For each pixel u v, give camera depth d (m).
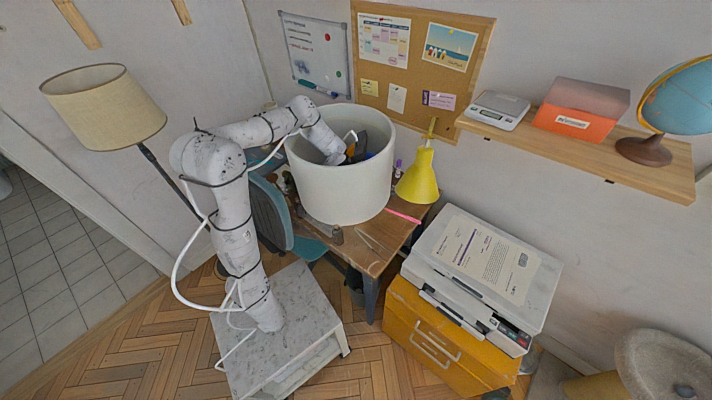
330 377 1.266
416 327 0.915
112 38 0.942
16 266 1.748
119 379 1.293
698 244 0.667
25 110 0.859
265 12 1.177
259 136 0.568
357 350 1.341
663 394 0.738
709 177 0.560
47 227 1.968
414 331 1.031
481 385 0.916
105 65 0.892
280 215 0.889
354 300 1.453
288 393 1.068
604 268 0.868
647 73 0.548
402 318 1.030
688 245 0.681
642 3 0.498
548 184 0.820
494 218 1.040
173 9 1.039
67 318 1.501
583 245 0.867
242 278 0.616
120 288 1.614
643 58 0.539
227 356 0.854
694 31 0.480
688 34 0.486
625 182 0.511
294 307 0.954
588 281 0.937
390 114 1.047
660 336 0.810
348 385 1.242
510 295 0.783
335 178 0.716
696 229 0.651
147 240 1.355
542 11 0.593
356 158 0.736
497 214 1.019
